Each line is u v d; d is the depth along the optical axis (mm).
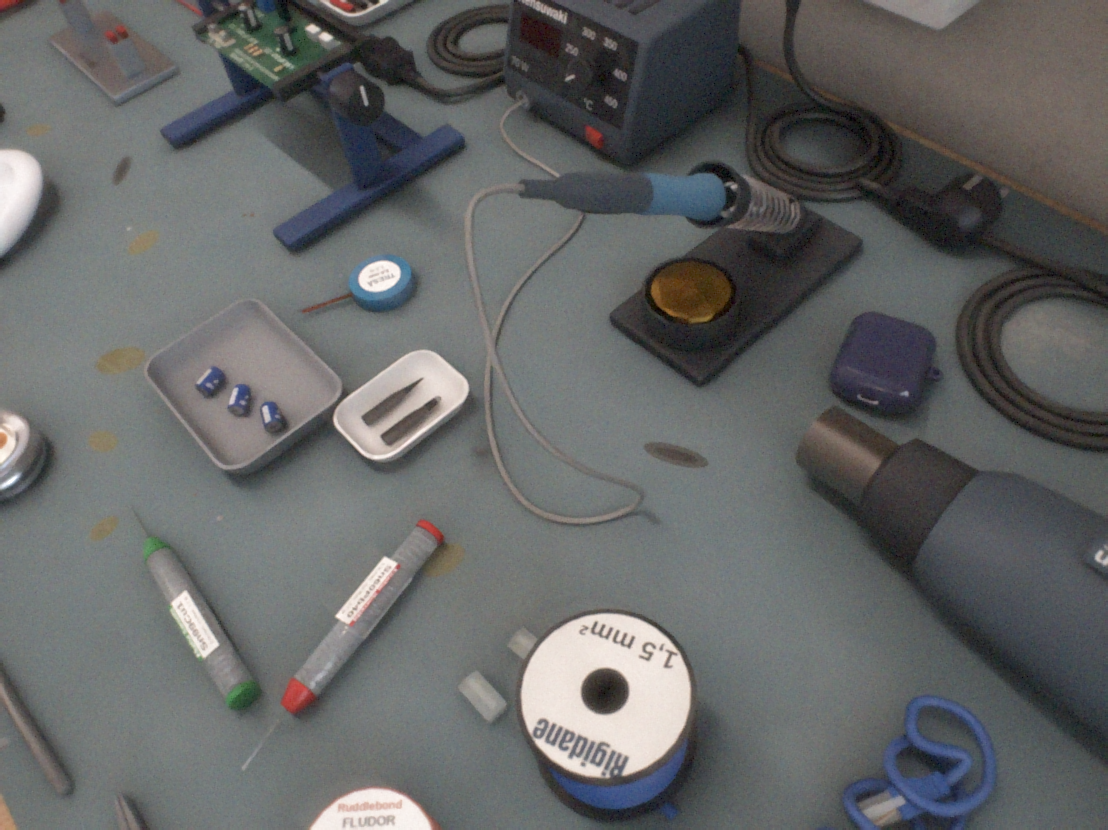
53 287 576
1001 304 498
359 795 337
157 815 369
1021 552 341
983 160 578
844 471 402
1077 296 492
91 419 504
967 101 561
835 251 520
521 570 424
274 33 552
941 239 516
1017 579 339
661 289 481
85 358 534
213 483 470
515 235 566
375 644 408
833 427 409
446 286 544
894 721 367
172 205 616
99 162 656
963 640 385
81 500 471
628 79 547
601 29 548
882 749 361
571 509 442
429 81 680
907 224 542
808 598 403
